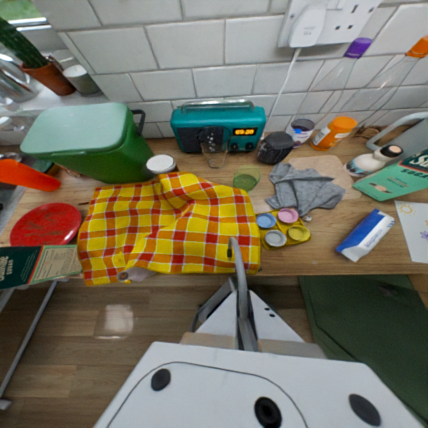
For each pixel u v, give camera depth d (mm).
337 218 403
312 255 367
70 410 880
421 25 279
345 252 345
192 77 360
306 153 501
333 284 686
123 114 329
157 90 388
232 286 250
